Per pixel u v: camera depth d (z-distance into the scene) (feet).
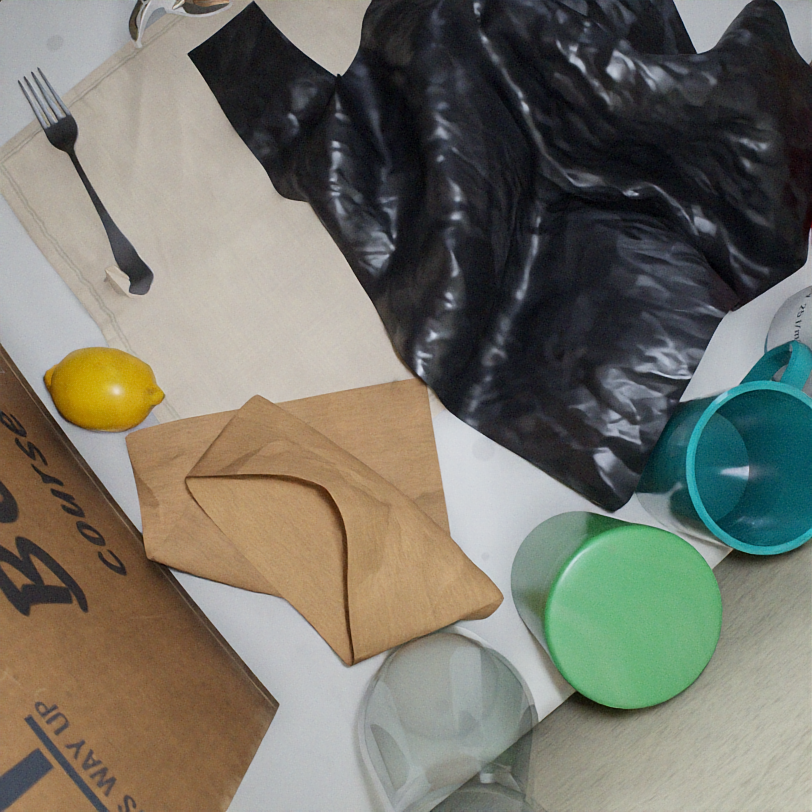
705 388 1.383
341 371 1.378
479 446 1.372
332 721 1.333
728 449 1.355
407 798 1.322
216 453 1.234
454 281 1.215
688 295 1.177
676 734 1.132
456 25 1.227
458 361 1.279
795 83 1.236
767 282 1.386
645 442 1.193
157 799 0.784
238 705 1.170
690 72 1.140
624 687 0.986
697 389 1.383
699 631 0.992
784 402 1.117
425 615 1.170
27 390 1.339
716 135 1.239
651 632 0.992
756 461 1.322
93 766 0.728
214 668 1.198
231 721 1.103
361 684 1.338
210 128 1.413
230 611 1.347
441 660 1.343
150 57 1.424
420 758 1.329
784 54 1.209
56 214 1.398
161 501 1.354
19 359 1.379
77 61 1.426
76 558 1.049
